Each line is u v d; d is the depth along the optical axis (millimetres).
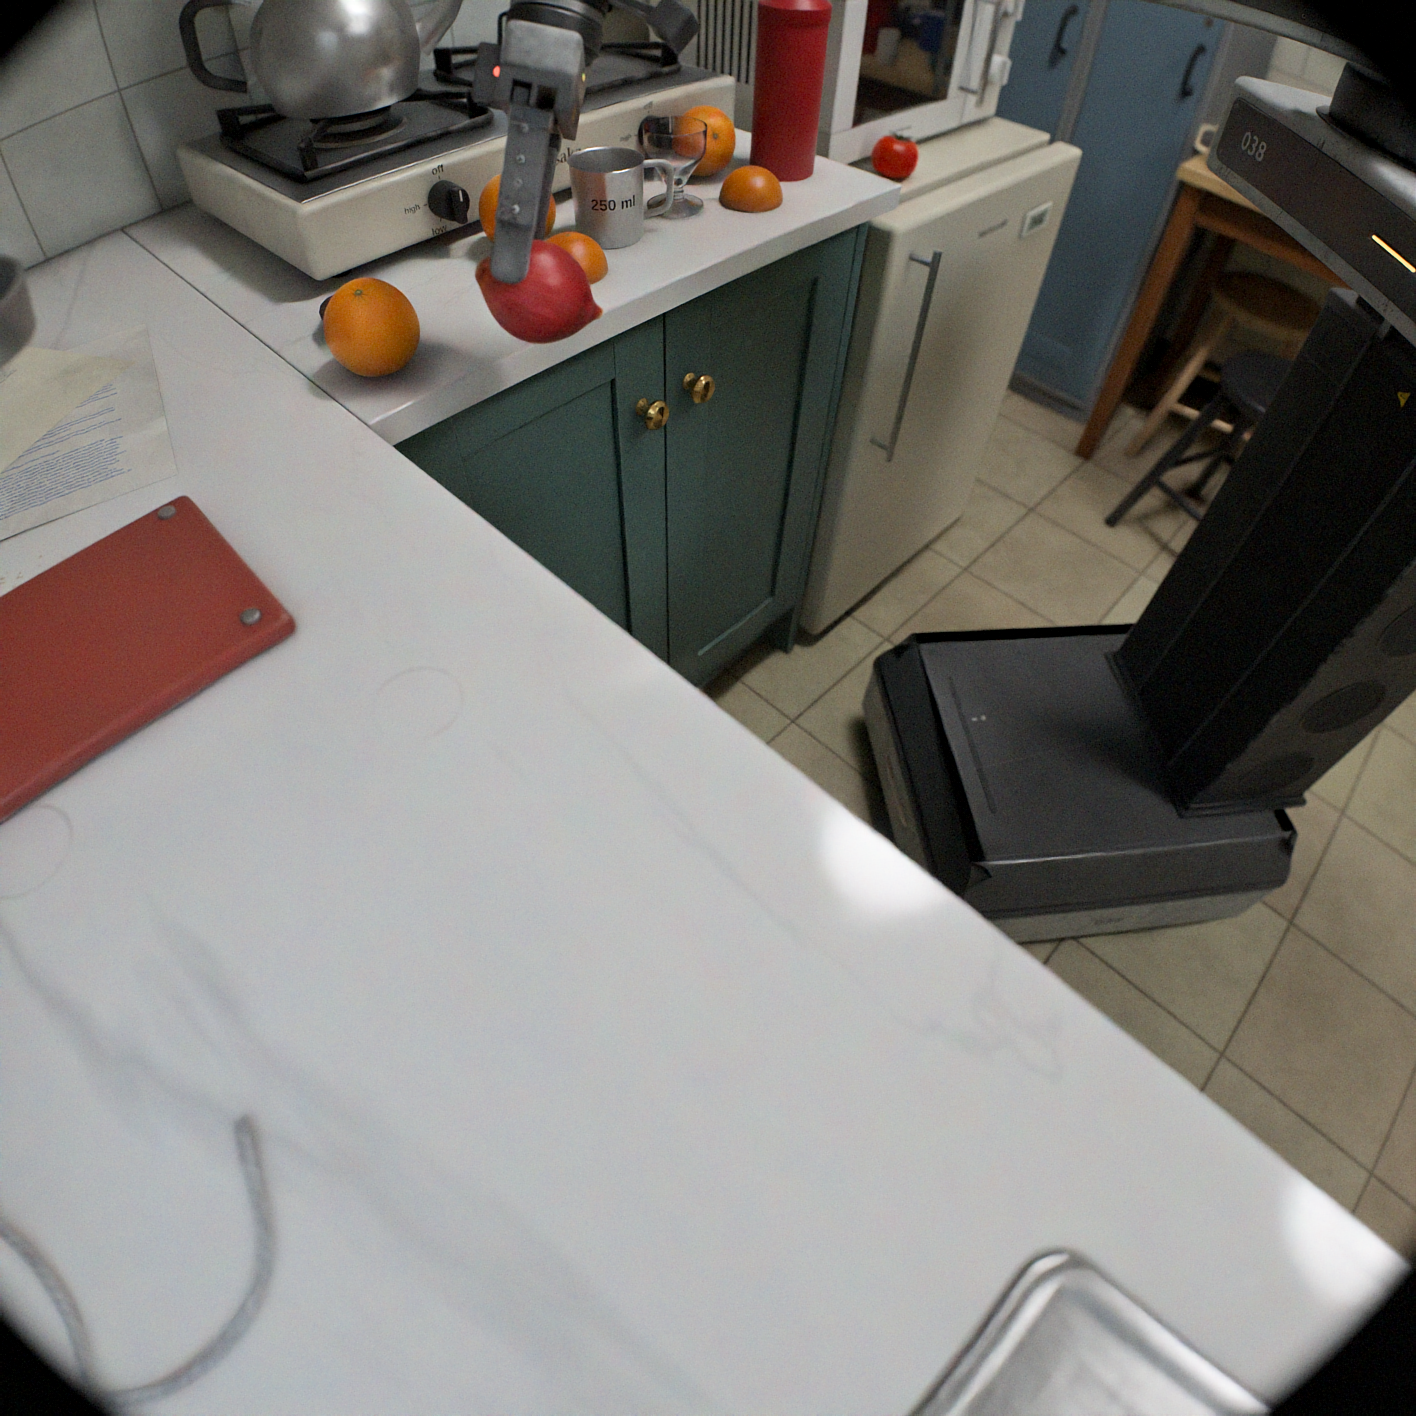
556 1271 289
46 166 767
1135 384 2303
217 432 607
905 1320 278
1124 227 1768
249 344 688
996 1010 350
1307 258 1432
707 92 903
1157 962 1265
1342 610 821
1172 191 1643
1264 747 994
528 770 424
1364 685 894
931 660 1294
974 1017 349
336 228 705
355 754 429
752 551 1295
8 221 771
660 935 371
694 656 1348
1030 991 355
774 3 769
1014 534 1884
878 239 1016
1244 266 1975
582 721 443
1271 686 940
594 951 366
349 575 511
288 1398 256
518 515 861
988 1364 265
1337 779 1475
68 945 360
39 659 447
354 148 763
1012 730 1212
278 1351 266
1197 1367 258
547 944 368
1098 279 1887
